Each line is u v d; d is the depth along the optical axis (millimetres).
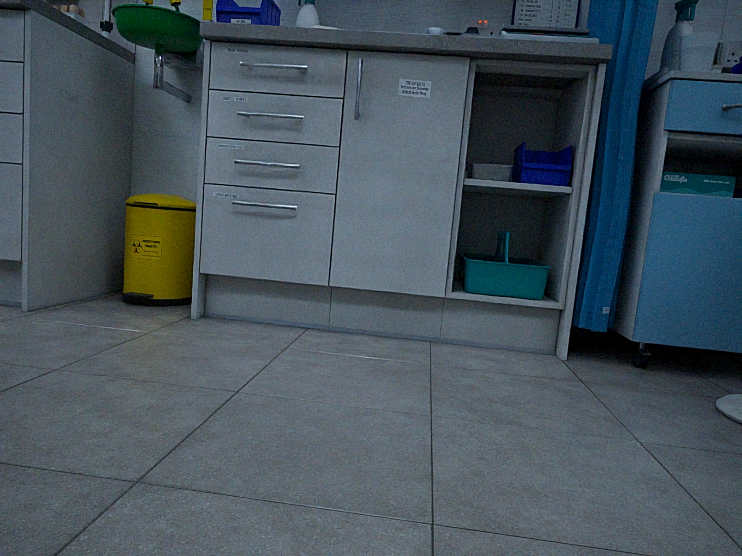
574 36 1615
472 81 1626
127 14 1742
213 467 800
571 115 1751
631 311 1636
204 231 1744
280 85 1669
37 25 1602
